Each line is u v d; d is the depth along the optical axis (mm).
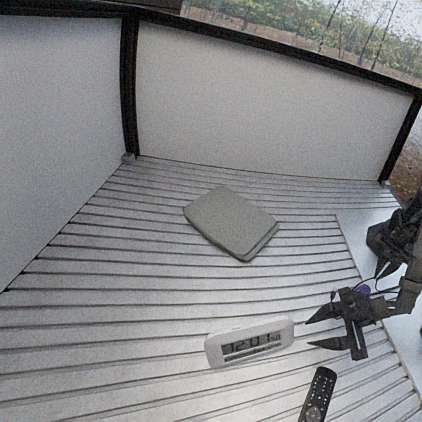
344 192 1022
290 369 293
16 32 141
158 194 506
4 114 142
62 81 243
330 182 1050
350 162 1094
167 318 262
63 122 258
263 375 262
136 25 426
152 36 475
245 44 621
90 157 349
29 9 140
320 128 936
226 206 597
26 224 174
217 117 703
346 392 285
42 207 208
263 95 760
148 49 483
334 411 244
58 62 226
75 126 293
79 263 230
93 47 309
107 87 391
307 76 812
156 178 550
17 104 160
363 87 945
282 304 429
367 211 950
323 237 713
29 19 155
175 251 398
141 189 479
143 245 355
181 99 607
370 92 972
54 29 202
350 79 901
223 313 337
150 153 605
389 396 296
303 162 969
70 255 228
